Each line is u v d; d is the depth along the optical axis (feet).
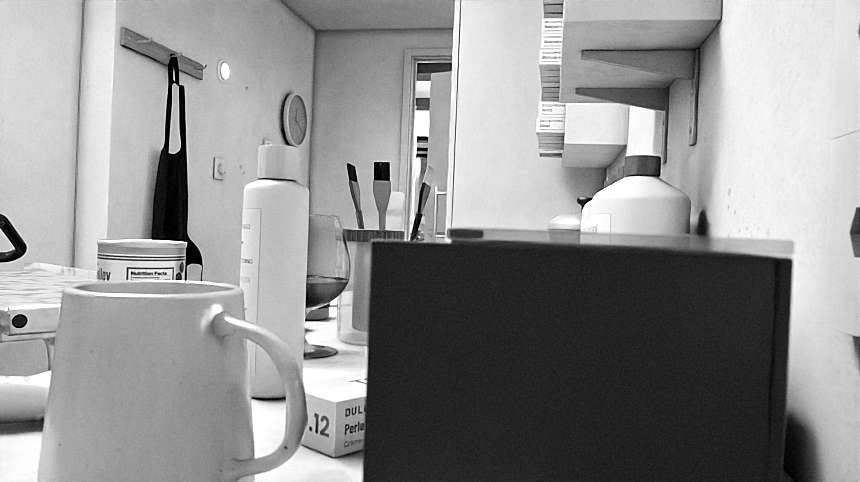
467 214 6.255
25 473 1.058
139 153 7.439
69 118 6.866
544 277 0.583
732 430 0.555
